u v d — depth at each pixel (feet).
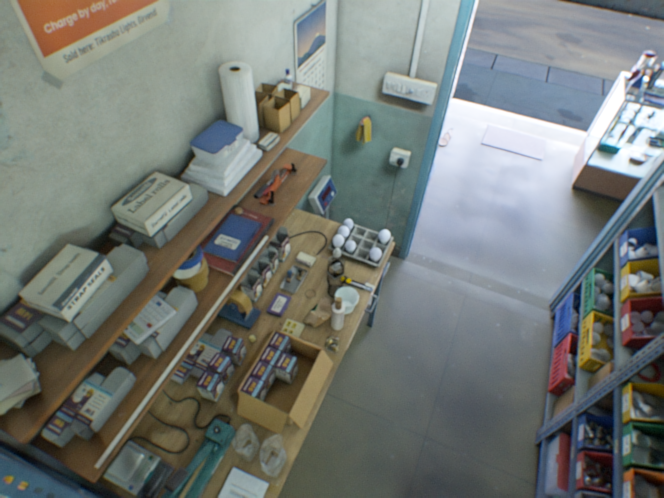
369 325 9.107
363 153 8.591
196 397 5.389
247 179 4.437
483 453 7.560
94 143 3.336
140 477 4.532
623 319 6.154
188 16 3.813
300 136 7.101
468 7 5.990
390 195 9.091
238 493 4.683
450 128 13.805
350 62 7.313
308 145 7.570
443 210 11.596
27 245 3.086
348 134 8.410
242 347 5.588
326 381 5.599
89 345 3.154
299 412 5.036
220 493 4.675
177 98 4.043
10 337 2.910
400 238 9.903
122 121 3.522
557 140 14.001
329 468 7.303
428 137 7.730
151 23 3.452
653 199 6.749
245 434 5.123
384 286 9.860
